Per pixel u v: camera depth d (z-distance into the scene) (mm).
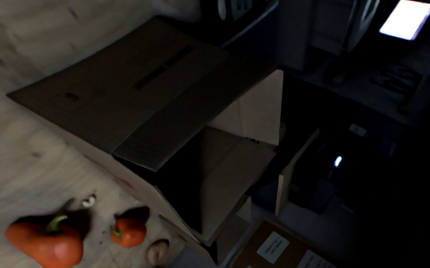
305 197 774
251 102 345
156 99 229
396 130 1166
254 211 890
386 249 812
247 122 402
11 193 255
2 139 232
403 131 1168
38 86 229
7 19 210
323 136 1079
